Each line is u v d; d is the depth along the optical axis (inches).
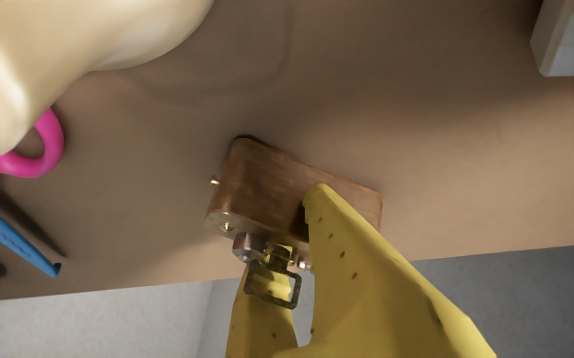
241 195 5.30
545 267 23.91
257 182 5.46
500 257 25.20
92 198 7.41
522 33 4.23
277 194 5.49
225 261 8.59
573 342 21.43
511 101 4.86
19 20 2.55
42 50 2.74
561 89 4.66
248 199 5.31
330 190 5.47
